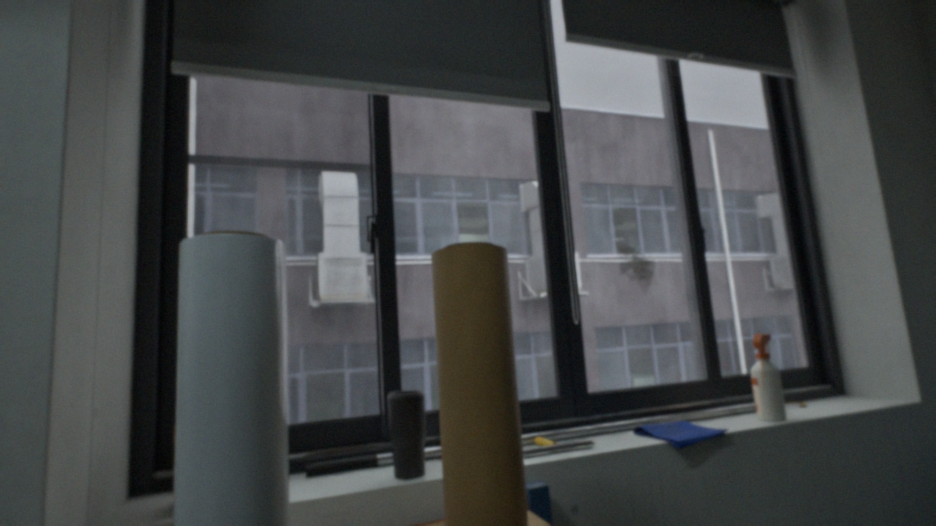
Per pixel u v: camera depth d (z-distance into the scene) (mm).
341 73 1295
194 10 1200
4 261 724
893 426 1501
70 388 779
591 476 1152
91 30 879
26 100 765
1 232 728
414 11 1395
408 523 1005
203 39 1196
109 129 961
